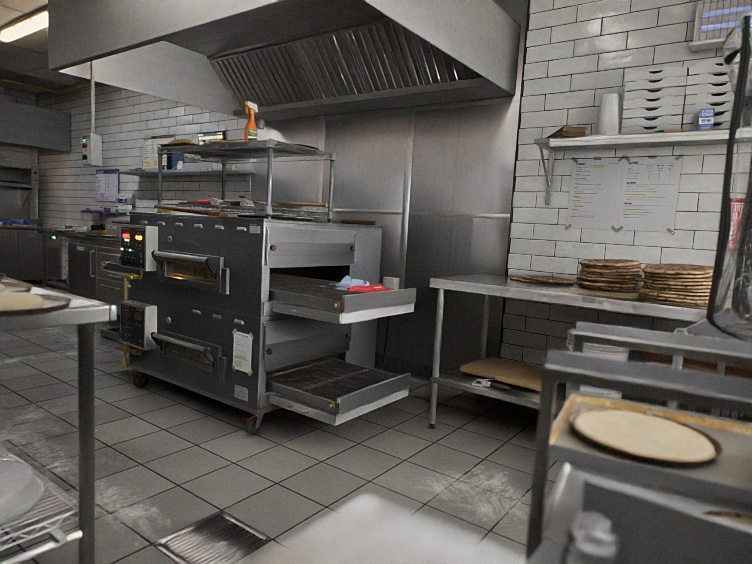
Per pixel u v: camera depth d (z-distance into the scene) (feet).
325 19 11.716
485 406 11.706
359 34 11.825
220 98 15.355
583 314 10.722
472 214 12.476
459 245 12.731
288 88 14.112
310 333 9.976
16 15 15.586
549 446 3.314
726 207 4.489
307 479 7.893
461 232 12.680
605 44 10.203
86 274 18.316
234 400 9.499
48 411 9.982
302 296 8.693
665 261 9.796
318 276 11.376
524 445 9.646
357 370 10.686
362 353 11.469
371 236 11.268
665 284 7.833
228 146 10.293
